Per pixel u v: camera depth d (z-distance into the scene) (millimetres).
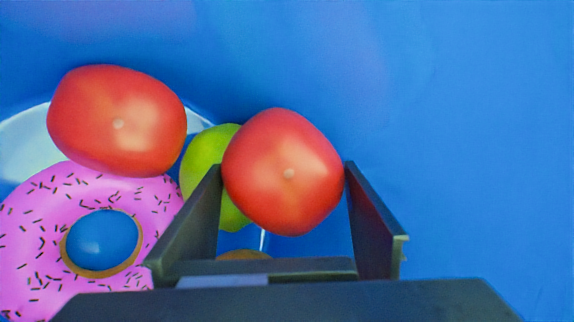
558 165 96
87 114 133
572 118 87
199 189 121
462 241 130
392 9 91
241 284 75
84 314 63
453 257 134
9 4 95
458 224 130
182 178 180
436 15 87
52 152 188
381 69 114
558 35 76
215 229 136
